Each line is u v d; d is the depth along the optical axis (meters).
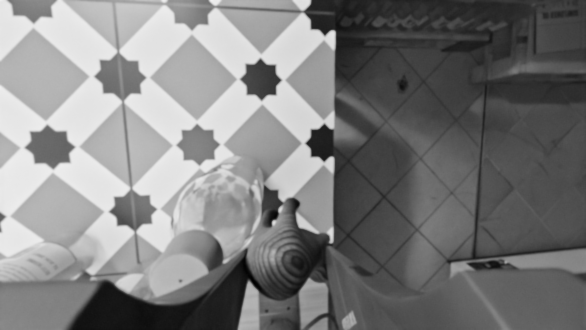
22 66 0.350
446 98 1.422
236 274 0.108
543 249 1.650
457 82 1.419
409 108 1.398
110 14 0.357
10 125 0.357
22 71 0.351
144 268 0.408
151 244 0.405
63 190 0.377
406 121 1.405
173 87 0.381
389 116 1.388
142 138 0.383
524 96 1.490
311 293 0.437
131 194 0.391
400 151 1.423
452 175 1.488
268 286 0.110
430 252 1.533
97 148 0.377
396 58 1.352
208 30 0.378
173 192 0.400
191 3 0.370
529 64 1.143
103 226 0.391
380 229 1.467
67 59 0.357
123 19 0.360
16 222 0.374
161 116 0.383
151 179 0.393
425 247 1.524
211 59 0.383
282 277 0.110
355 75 1.333
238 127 0.401
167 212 0.402
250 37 0.387
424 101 1.405
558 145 1.566
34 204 0.374
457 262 1.464
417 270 1.536
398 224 1.479
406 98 1.389
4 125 0.356
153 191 0.395
